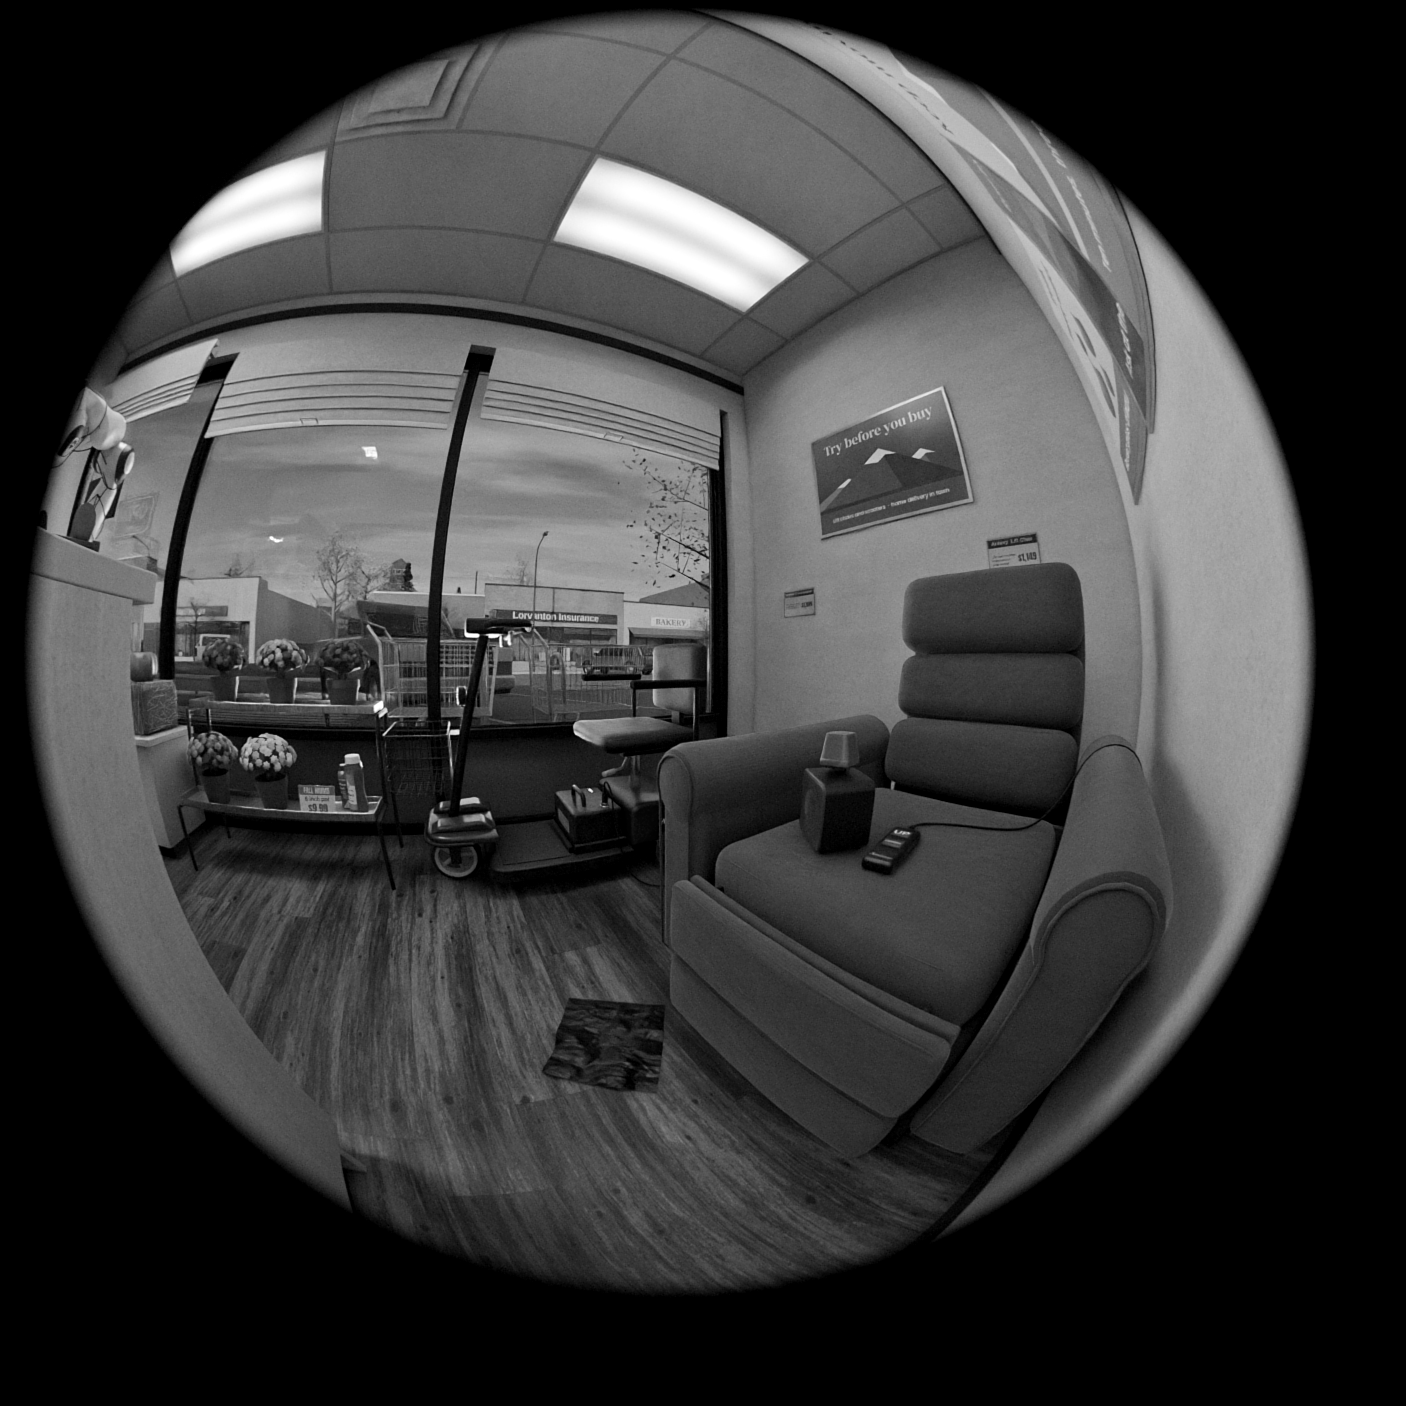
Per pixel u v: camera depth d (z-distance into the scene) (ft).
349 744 4.425
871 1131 0.572
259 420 3.042
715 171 2.496
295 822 3.770
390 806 4.688
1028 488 3.162
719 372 7.468
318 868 3.118
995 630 2.411
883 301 4.319
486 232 3.248
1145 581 1.682
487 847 3.871
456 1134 0.737
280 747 2.837
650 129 1.713
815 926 1.381
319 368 3.420
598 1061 1.621
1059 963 0.476
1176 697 0.933
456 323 4.624
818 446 6.069
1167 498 0.773
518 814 5.719
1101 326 0.636
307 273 2.352
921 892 1.320
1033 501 3.134
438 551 5.050
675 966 1.919
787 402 6.657
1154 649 1.513
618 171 2.483
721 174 2.546
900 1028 0.756
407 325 4.169
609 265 4.492
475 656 4.071
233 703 2.750
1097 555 2.485
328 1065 0.785
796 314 5.548
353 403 3.930
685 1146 0.933
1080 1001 0.349
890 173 1.798
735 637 7.473
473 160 1.715
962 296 3.083
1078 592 1.842
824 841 1.798
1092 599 2.597
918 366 4.156
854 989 1.036
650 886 4.142
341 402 3.814
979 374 3.350
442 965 2.321
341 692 3.653
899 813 2.255
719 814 2.254
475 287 4.462
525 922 3.226
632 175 2.580
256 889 2.156
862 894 1.413
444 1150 0.574
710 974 1.608
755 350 6.821
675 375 6.874
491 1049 1.558
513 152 1.785
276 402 3.145
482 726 5.484
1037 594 2.107
